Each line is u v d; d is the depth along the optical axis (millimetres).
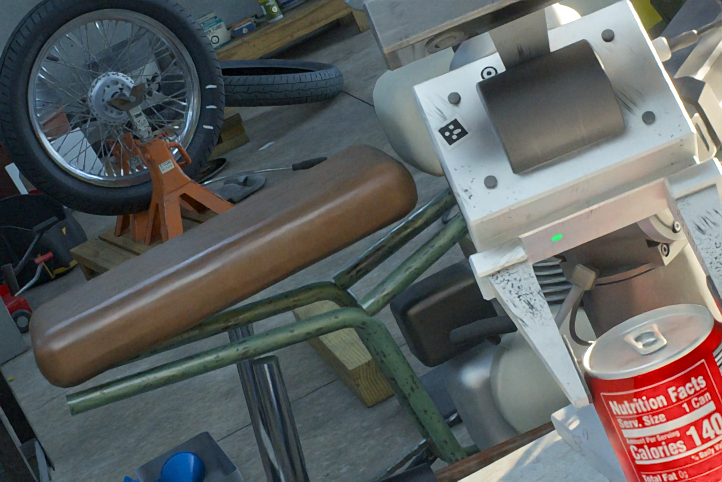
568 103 799
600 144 809
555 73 804
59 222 5887
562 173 807
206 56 5227
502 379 2131
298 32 7635
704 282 942
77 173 5123
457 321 2156
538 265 2166
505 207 806
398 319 2174
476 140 823
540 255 855
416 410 2123
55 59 7078
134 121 5035
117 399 2040
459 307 2154
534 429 2107
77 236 5919
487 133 823
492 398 2169
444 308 2150
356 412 3553
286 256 2037
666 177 815
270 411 2050
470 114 829
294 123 6508
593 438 976
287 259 2039
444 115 832
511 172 812
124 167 5328
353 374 3524
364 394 3537
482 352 2184
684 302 931
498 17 793
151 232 5160
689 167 815
